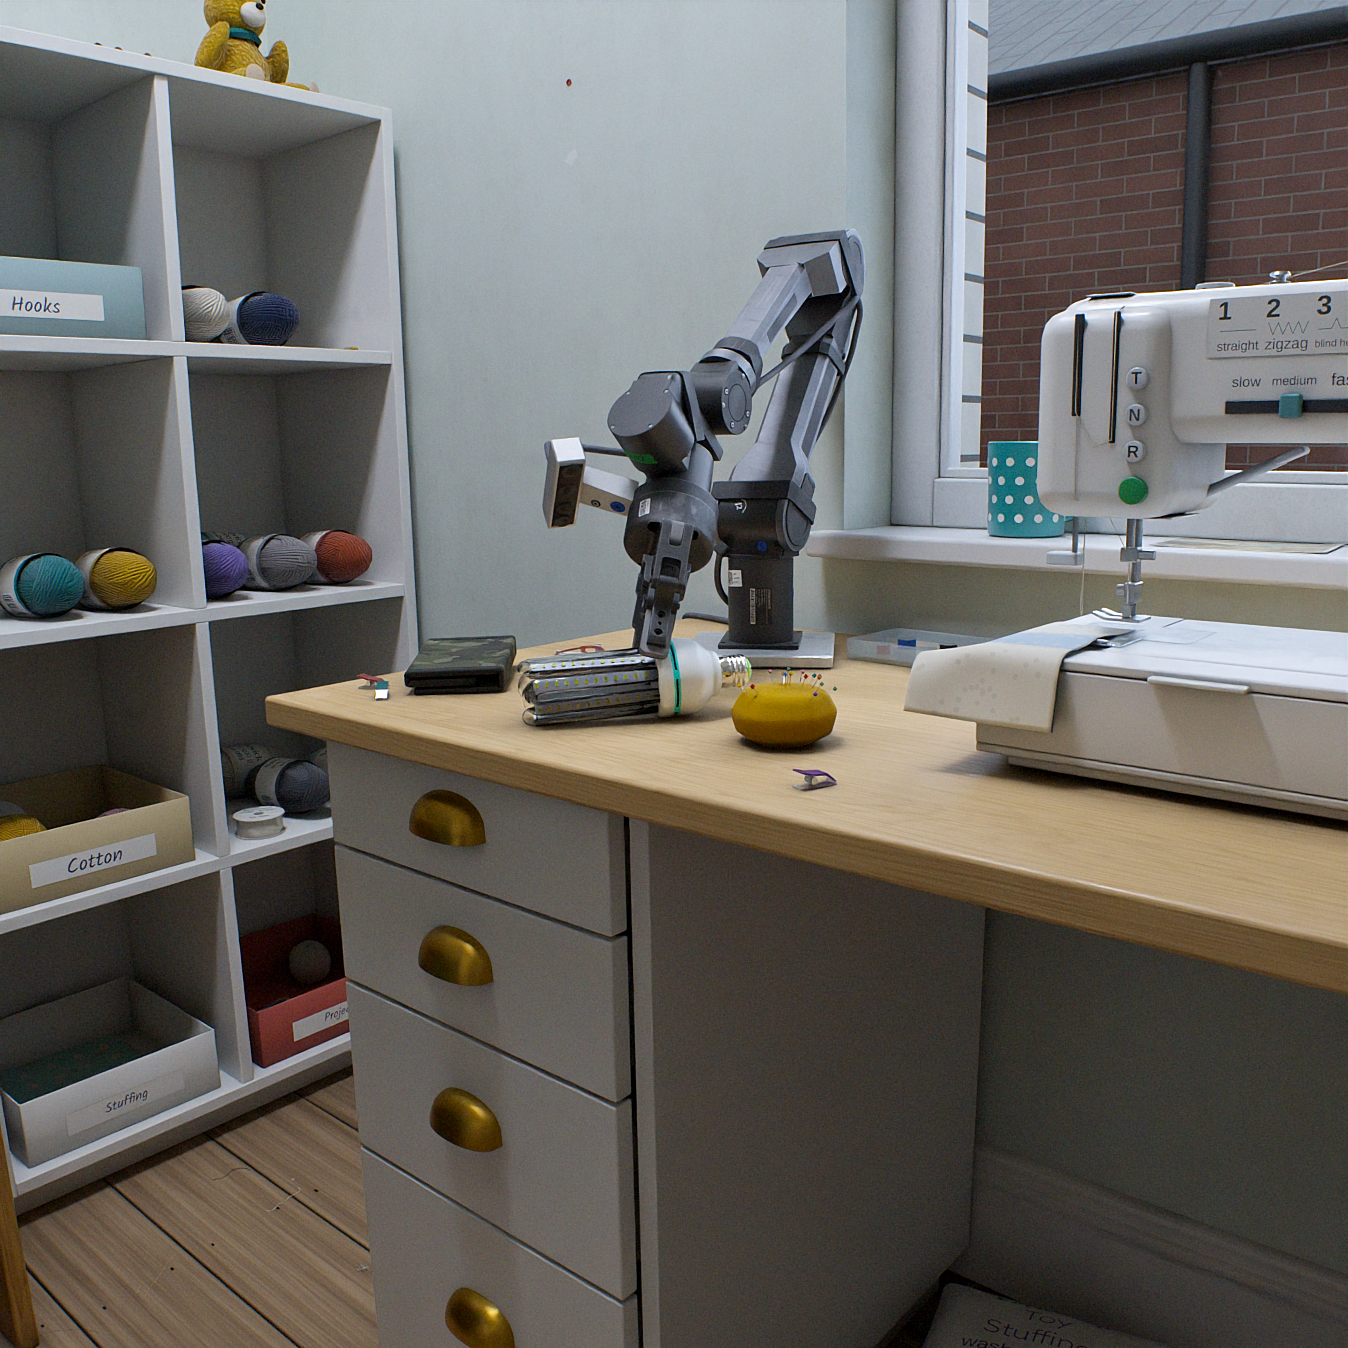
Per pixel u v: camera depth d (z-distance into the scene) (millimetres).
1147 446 723
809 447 1182
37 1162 1470
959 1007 1239
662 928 844
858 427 1330
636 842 828
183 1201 1512
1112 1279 1235
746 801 704
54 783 1699
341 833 1038
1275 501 1127
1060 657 715
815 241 1174
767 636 1150
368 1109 1085
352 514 1849
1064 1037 1251
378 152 1676
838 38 1235
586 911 846
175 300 1471
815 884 993
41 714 1707
